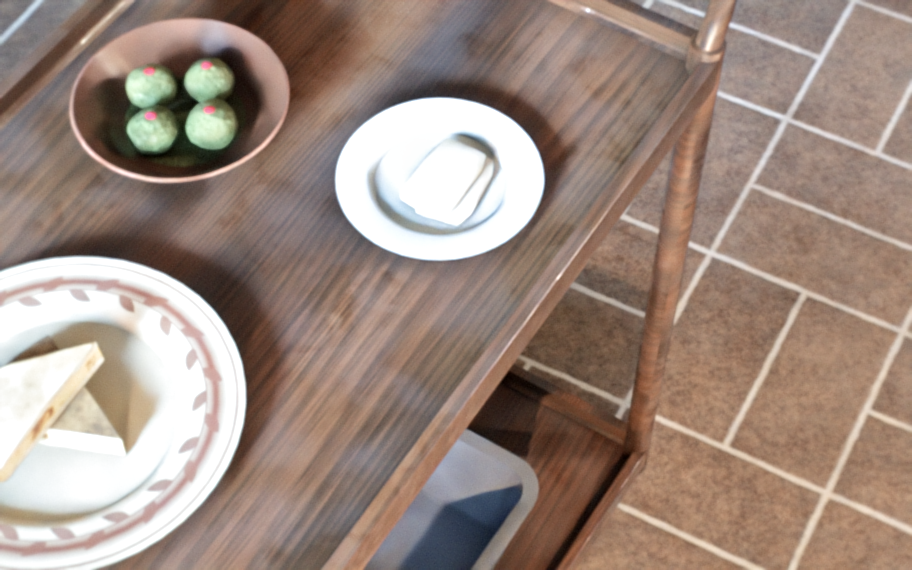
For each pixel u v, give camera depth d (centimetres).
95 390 118.5
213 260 126.0
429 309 123.4
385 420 117.9
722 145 232.4
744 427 206.4
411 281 124.9
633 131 133.3
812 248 222.2
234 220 128.2
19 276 122.7
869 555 196.3
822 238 223.1
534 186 128.1
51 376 114.3
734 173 229.6
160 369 119.5
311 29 139.8
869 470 202.8
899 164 230.4
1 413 113.0
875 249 222.0
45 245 126.9
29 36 244.7
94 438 114.2
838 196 227.2
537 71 137.0
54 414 114.2
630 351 212.8
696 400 208.6
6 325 120.9
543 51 138.3
